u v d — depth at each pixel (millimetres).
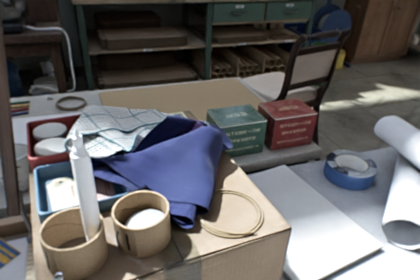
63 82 2157
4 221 663
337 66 3851
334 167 869
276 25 3441
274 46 3483
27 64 3165
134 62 3129
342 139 2608
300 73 1921
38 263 396
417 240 708
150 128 624
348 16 3741
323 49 1890
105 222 452
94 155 525
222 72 3168
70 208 406
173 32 2909
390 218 699
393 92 3414
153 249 405
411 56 4427
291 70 1846
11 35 1918
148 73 3052
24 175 747
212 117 893
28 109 1081
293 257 660
